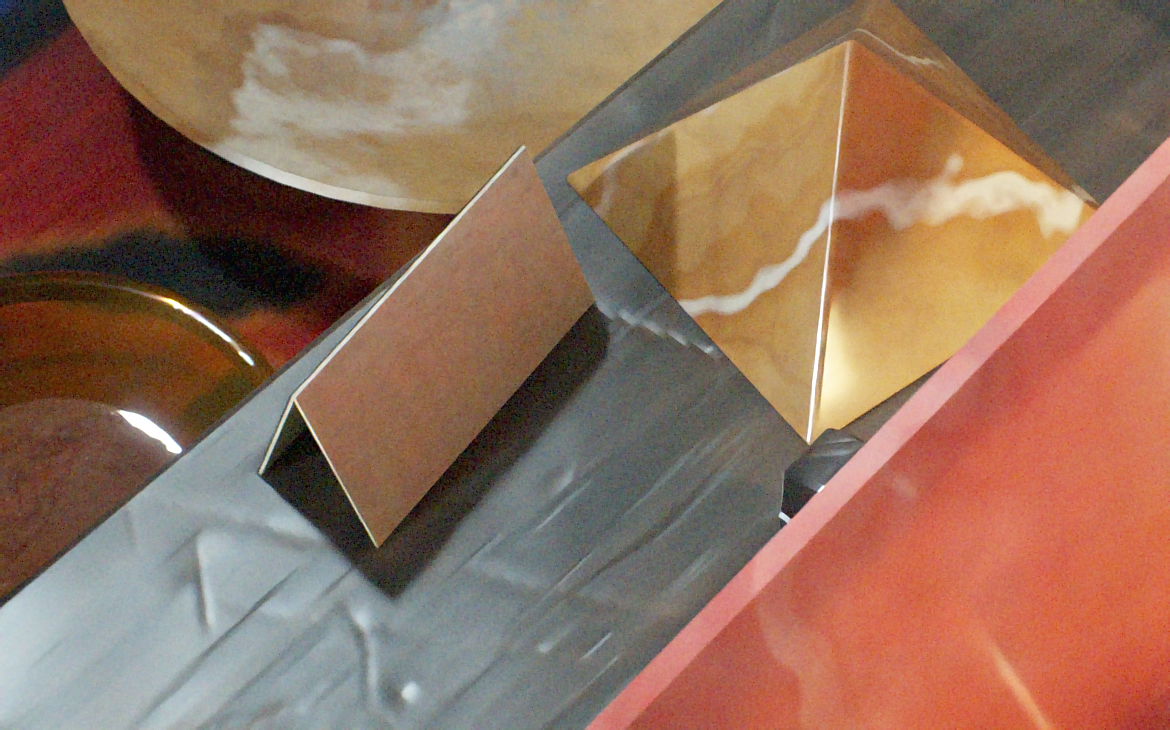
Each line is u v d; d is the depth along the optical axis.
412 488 0.539
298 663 0.525
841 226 0.541
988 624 0.257
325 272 0.699
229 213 0.707
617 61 0.724
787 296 0.548
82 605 0.530
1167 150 0.253
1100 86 0.590
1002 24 0.597
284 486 0.543
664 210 0.563
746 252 0.552
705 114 0.556
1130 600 0.269
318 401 0.516
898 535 0.244
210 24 0.709
